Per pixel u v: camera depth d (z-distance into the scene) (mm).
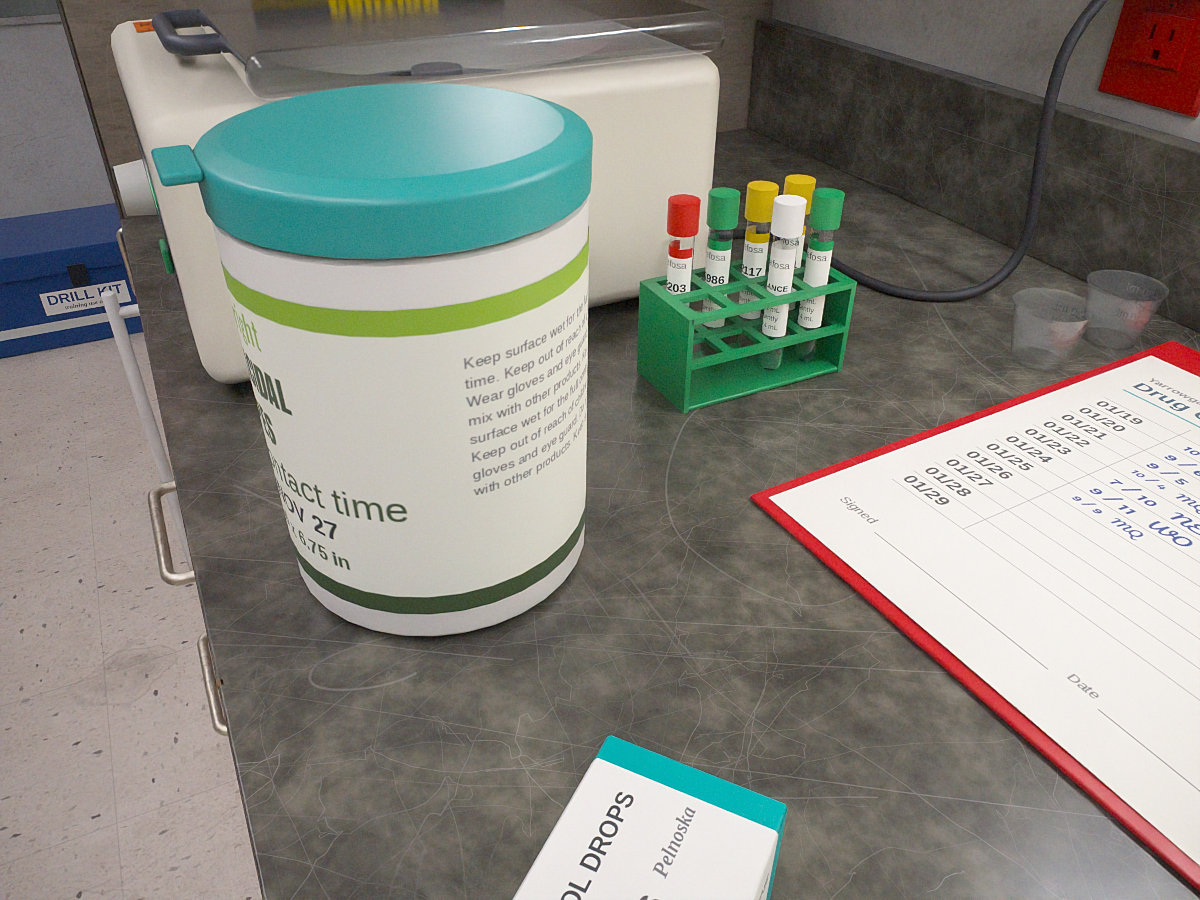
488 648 359
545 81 492
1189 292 575
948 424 484
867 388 520
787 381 522
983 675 343
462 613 354
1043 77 651
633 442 475
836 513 422
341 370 292
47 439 2104
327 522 335
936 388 521
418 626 356
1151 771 310
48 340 2433
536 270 294
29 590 1700
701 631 367
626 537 414
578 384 343
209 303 468
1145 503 428
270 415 325
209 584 388
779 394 515
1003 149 672
